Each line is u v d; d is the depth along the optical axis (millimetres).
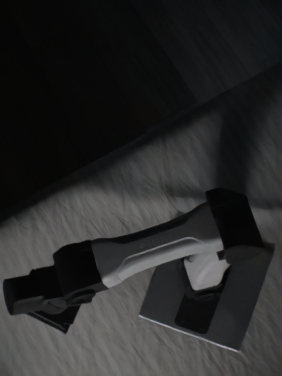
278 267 1414
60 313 1136
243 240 971
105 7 2347
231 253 991
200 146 1509
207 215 977
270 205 1459
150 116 2198
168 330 1390
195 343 1377
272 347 1362
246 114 1524
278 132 1509
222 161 1498
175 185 1488
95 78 2258
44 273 1023
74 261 984
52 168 2166
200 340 1378
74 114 2221
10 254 1464
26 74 2285
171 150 1511
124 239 986
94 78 2258
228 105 1541
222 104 1547
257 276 1400
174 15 2315
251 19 2288
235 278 1403
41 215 1486
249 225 1028
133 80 2245
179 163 1501
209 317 1371
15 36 2339
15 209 1512
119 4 2347
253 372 1348
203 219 976
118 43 2295
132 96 2226
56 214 1484
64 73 2274
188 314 1376
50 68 2284
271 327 1375
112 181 1498
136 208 1479
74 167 2161
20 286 1003
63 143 2191
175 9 2323
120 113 2209
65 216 1481
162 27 2303
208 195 983
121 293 1423
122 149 1547
